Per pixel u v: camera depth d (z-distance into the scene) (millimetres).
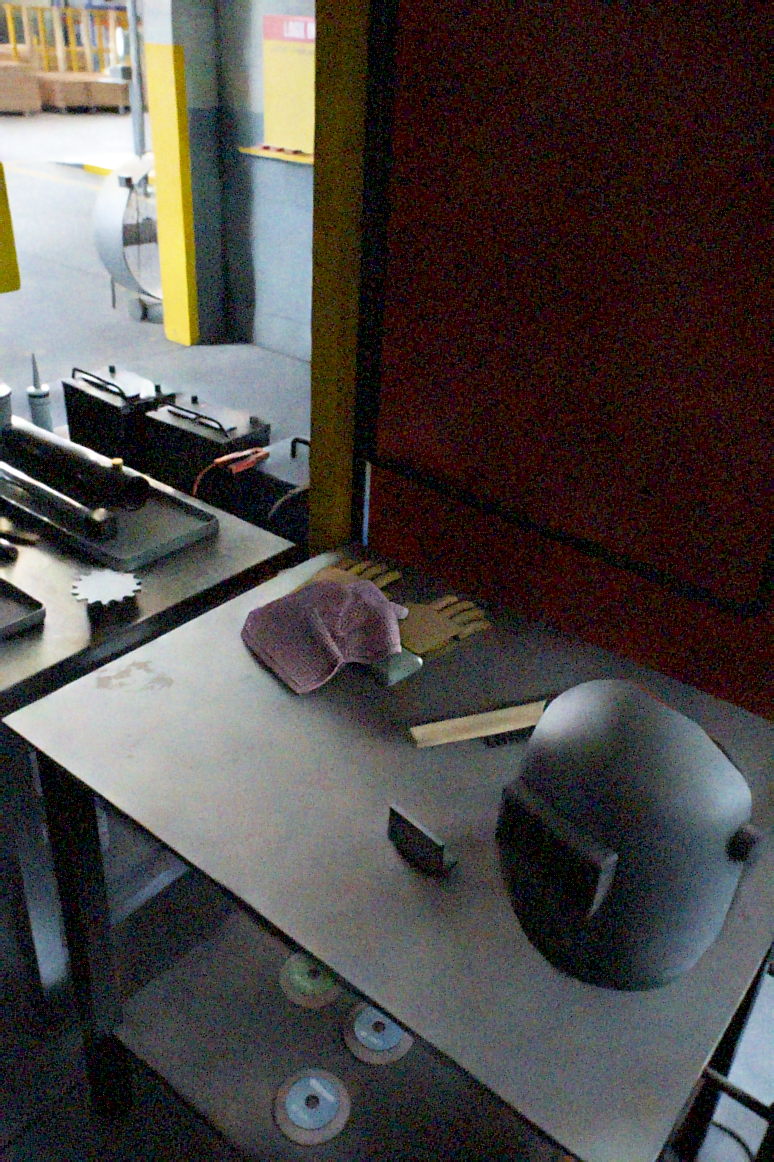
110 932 1469
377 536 1796
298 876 1047
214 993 1631
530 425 1439
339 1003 1626
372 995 925
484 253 1392
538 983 946
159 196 5208
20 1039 1790
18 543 1780
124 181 5485
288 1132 1432
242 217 5292
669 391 1267
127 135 14039
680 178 1163
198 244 5308
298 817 1124
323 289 1568
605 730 874
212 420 2214
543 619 1617
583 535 1504
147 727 1251
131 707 1285
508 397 1450
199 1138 1650
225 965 1680
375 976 943
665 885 848
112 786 1154
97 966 1474
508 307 1395
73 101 15857
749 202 1119
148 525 1859
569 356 1353
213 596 1695
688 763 847
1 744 1462
